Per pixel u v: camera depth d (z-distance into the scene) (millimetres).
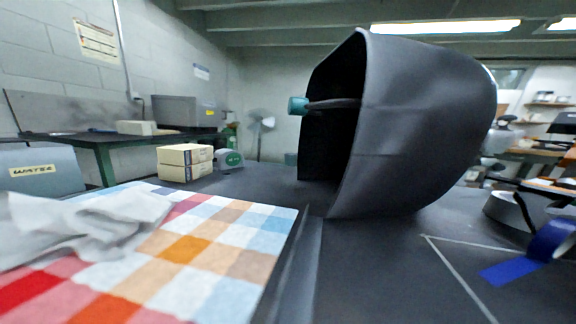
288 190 337
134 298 119
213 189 316
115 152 1441
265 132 3240
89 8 1151
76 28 1112
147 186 297
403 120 176
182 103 1502
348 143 430
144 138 1093
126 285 127
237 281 137
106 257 147
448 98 179
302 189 348
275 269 154
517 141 2459
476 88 186
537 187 218
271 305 124
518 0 1455
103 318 106
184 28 1815
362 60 259
